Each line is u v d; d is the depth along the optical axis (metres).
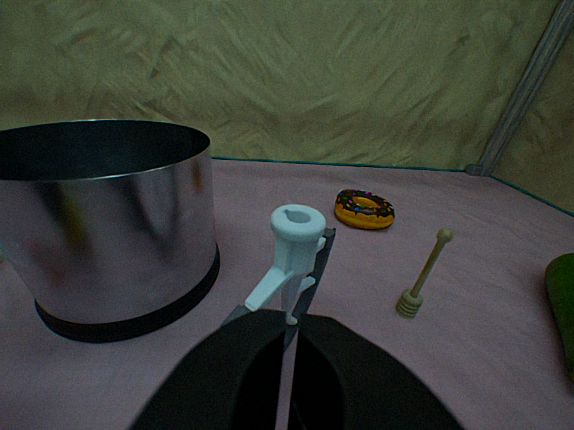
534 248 0.400
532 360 0.234
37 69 0.529
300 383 0.083
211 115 0.599
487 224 0.457
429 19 0.526
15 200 0.144
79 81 0.541
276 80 0.567
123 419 0.173
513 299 0.300
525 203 0.555
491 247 0.393
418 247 0.377
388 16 0.523
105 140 0.286
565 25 0.525
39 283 0.184
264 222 0.404
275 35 0.524
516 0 0.520
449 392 0.204
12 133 0.221
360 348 0.076
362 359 0.069
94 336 0.209
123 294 0.198
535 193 0.588
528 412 0.196
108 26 0.499
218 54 0.536
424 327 0.256
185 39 0.517
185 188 0.195
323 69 0.564
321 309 0.265
